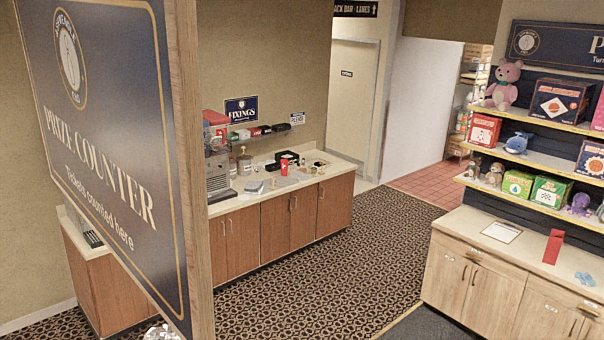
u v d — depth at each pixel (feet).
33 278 10.810
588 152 8.748
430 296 11.913
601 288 8.755
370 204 18.532
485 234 10.621
